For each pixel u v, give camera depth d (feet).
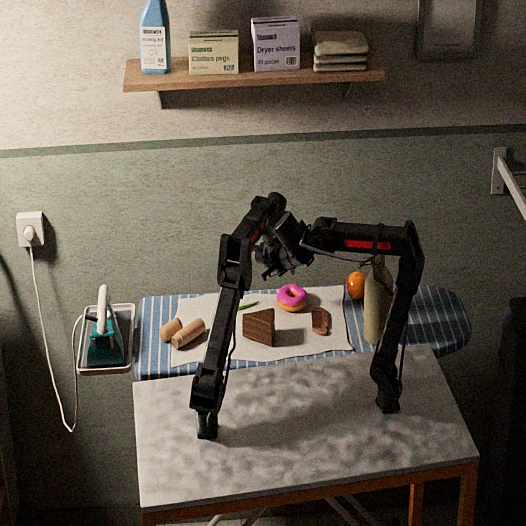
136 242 10.815
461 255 11.308
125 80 9.557
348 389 9.185
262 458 8.441
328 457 8.454
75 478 11.950
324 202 10.870
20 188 10.424
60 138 10.259
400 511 12.527
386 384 8.757
